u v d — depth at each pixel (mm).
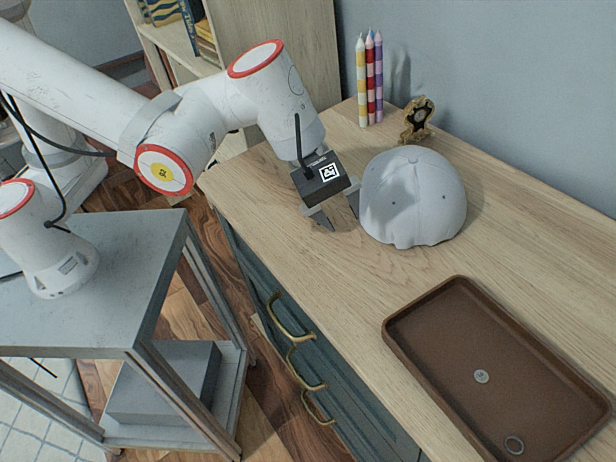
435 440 498
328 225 703
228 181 900
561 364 515
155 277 844
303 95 534
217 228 2053
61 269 820
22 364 1669
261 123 546
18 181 774
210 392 1291
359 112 941
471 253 678
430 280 654
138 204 2273
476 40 767
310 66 1067
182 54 1240
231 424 1256
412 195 656
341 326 622
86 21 2157
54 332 785
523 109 758
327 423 1093
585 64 629
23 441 1448
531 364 538
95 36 2218
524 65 713
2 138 1862
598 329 561
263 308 1166
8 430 1484
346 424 987
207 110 528
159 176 504
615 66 595
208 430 1066
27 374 1633
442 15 801
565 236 674
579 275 621
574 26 614
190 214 2154
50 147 766
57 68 465
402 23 897
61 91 466
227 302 1246
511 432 488
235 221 811
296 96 523
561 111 699
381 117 963
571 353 544
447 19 796
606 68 607
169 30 1400
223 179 907
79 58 2232
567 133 710
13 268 923
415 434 508
